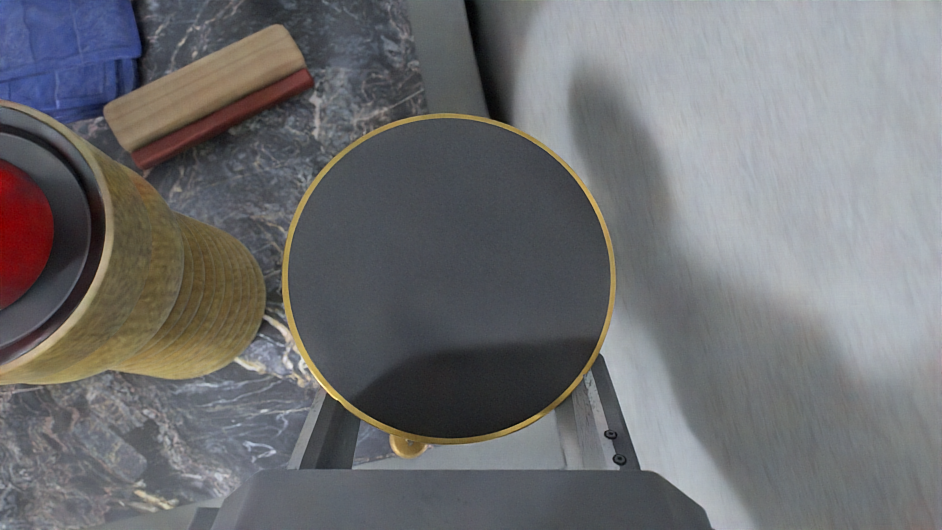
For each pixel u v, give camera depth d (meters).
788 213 0.175
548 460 0.414
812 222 0.166
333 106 0.442
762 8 0.169
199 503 0.385
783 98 0.168
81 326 0.199
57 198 0.206
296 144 0.433
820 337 0.171
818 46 0.152
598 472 0.131
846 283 0.157
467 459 0.408
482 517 0.122
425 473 0.132
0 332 0.197
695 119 0.214
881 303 0.147
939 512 0.141
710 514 0.259
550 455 0.415
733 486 0.235
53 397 0.386
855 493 0.168
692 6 0.203
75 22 0.417
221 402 0.396
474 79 0.460
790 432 0.193
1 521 0.370
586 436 0.175
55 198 0.206
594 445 0.162
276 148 0.431
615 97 0.276
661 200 0.250
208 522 0.136
